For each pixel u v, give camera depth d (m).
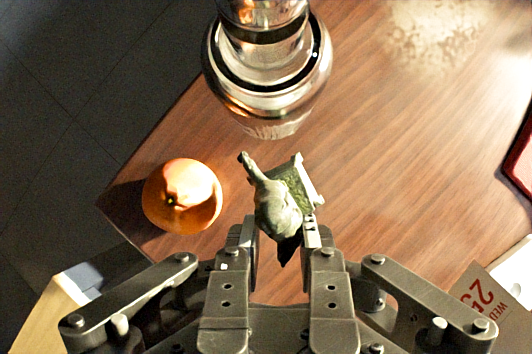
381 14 0.284
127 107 1.096
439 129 0.285
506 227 0.285
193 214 0.245
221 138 0.289
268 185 0.162
